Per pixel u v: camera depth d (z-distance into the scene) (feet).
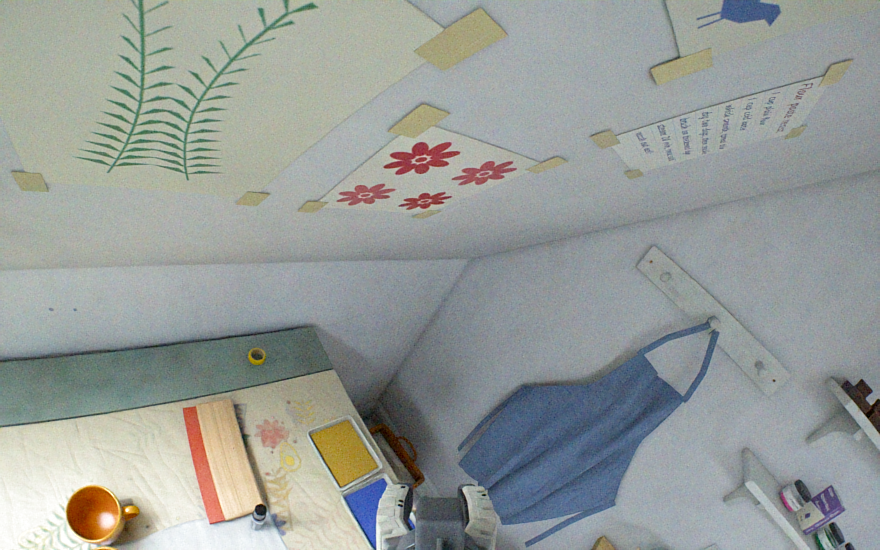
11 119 0.287
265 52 0.408
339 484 1.921
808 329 1.795
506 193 1.412
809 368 1.768
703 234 2.387
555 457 3.075
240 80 0.451
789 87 0.566
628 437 2.581
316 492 1.827
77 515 0.858
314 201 1.129
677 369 2.533
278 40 0.392
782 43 0.421
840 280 1.622
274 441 1.953
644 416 2.564
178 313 2.000
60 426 1.148
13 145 0.341
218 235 1.335
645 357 2.586
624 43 0.488
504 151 0.941
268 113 0.564
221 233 1.314
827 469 1.540
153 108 0.440
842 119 0.704
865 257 1.476
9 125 0.294
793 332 1.879
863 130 0.766
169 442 1.540
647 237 2.720
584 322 3.144
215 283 2.070
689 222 2.464
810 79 0.516
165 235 1.163
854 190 1.511
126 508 1.010
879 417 1.131
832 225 1.657
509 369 3.739
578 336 3.186
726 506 2.093
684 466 2.413
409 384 4.922
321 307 2.978
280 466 1.841
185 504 1.336
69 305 1.372
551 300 3.384
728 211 2.235
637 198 1.789
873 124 0.700
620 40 0.480
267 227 1.366
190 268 1.864
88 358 1.546
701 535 2.197
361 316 3.478
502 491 3.550
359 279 3.048
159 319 1.914
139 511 1.067
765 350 1.993
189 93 0.439
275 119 0.591
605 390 2.833
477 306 4.032
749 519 1.925
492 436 3.684
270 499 1.640
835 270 1.651
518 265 3.641
